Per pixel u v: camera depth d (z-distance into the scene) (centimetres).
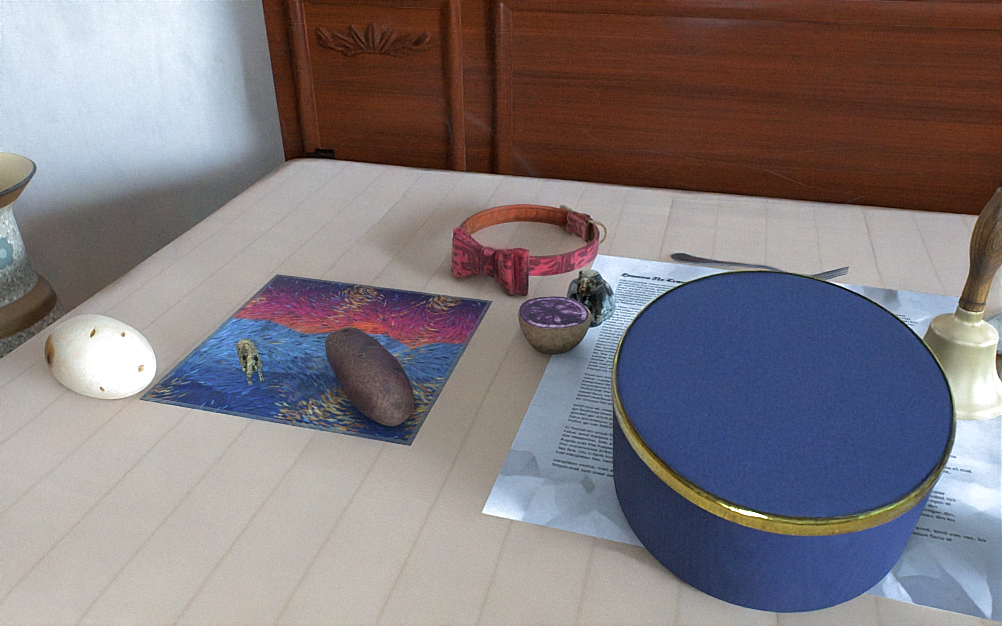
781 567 41.2
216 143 123.2
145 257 137.9
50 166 133.9
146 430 58.4
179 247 85.3
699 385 46.0
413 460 55.3
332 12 103.4
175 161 126.8
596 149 102.8
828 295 51.6
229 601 44.9
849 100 92.2
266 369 65.0
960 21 85.3
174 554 48.0
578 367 64.8
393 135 109.3
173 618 44.0
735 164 99.0
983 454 55.1
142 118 124.6
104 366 58.0
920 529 49.1
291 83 109.6
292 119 112.2
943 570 46.4
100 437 57.8
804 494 39.7
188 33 115.7
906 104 90.8
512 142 105.3
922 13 85.6
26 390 62.8
